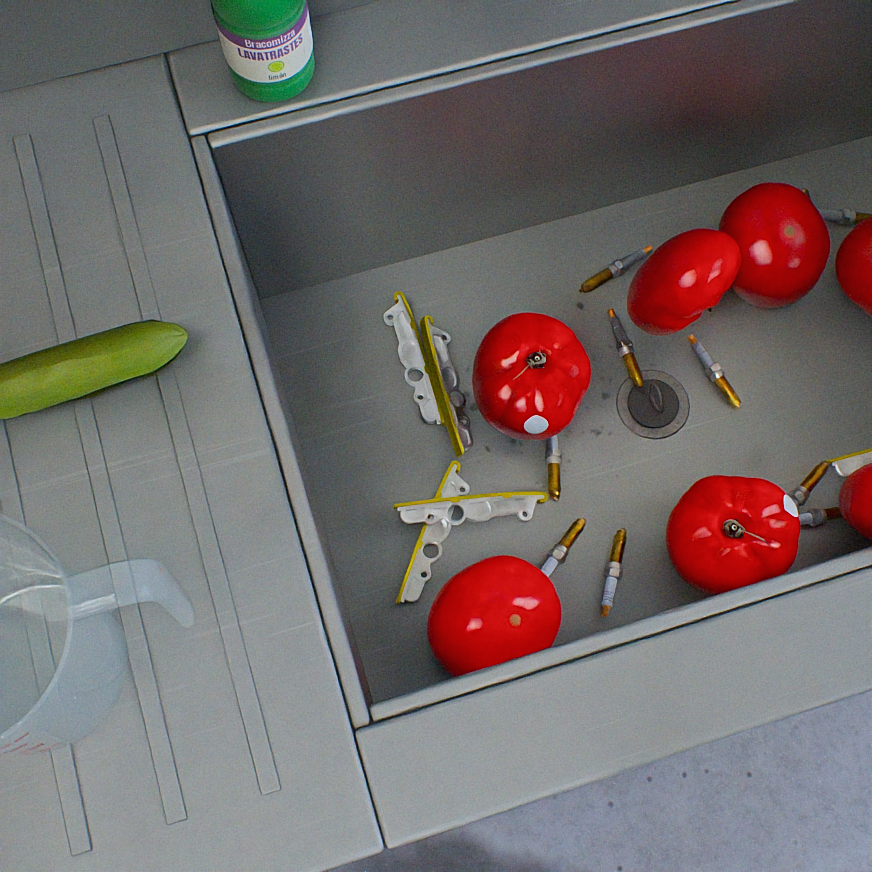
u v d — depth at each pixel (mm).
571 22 808
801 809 1491
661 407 962
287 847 633
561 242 1033
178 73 786
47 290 731
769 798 1494
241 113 778
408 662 914
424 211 949
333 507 951
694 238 926
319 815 639
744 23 831
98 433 703
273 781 642
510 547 945
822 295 1024
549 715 659
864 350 1008
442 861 1460
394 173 878
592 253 1031
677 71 865
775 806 1491
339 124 794
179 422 706
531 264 1026
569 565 942
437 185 915
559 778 649
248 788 643
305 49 748
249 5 685
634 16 811
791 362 1003
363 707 660
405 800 643
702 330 1010
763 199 967
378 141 829
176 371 719
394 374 990
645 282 937
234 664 661
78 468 698
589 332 1007
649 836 1476
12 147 765
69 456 700
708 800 1491
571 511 956
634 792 1492
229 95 782
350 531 946
